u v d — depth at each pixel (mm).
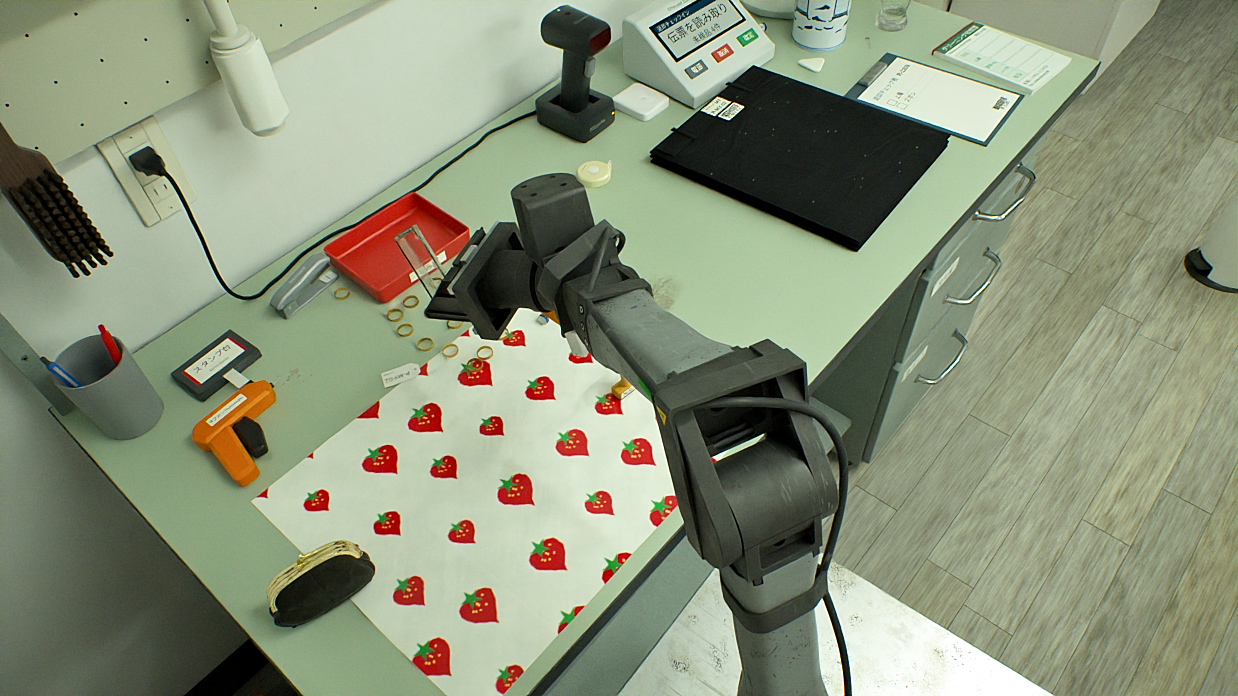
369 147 1253
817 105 1343
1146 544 1750
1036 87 1378
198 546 918
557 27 1235
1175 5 3118
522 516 922
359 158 1249
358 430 1007
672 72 1376
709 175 1246
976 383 2040
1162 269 2253
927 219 1199
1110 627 1643
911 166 1233
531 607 853
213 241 1130
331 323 1124
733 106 1343
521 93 1445
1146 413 1960
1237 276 2157
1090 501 1821
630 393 1022
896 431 1962
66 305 1018
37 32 827
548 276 724
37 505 1121
